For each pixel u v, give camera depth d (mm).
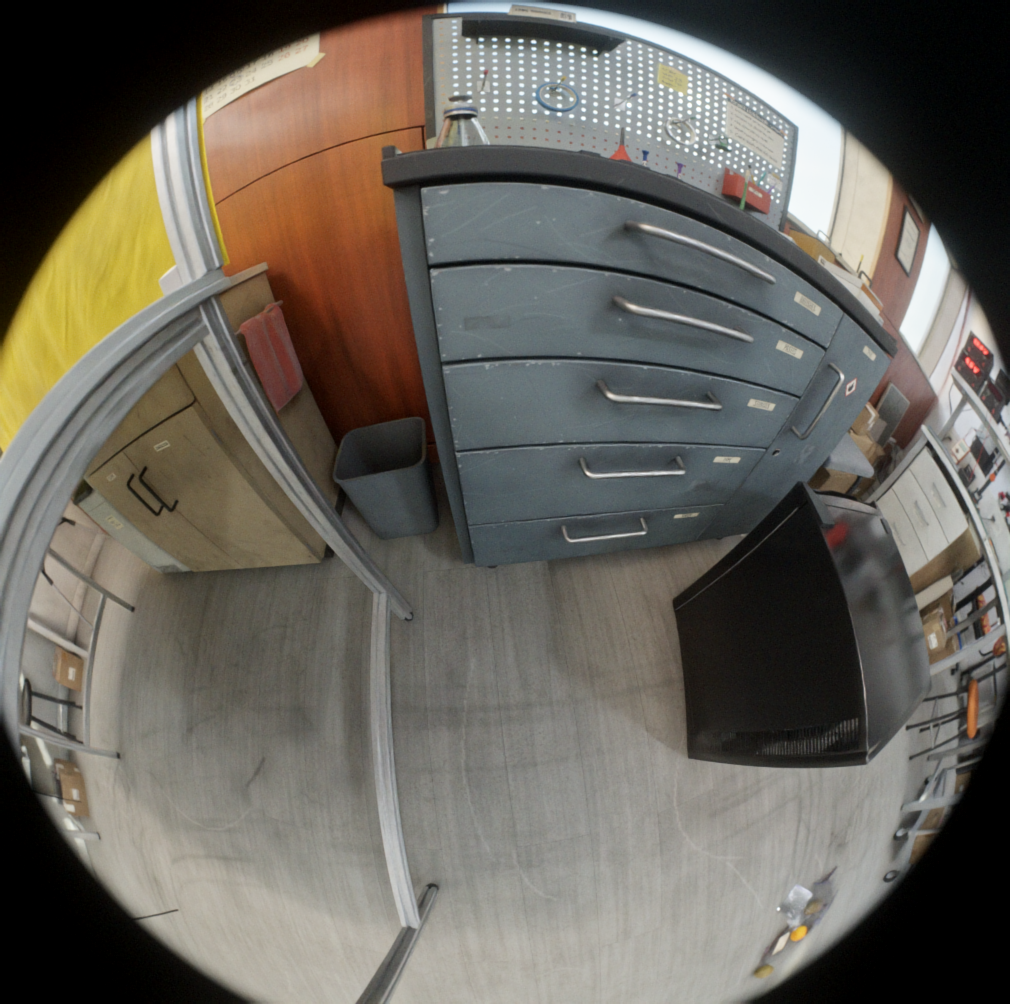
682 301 230
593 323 263
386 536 892
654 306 240
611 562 862
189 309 99
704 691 544
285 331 471
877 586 222
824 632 255
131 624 665
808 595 301
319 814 463
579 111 159
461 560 874
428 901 304
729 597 517
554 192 144
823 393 301
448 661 718
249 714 590
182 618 726
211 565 734
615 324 263
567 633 754
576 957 204
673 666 686
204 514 529
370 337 663
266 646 711
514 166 121
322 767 542
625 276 214
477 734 619
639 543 705
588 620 771
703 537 728
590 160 110
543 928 291
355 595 813
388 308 604
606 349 290
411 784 543
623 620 766
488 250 193
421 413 911
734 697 435
